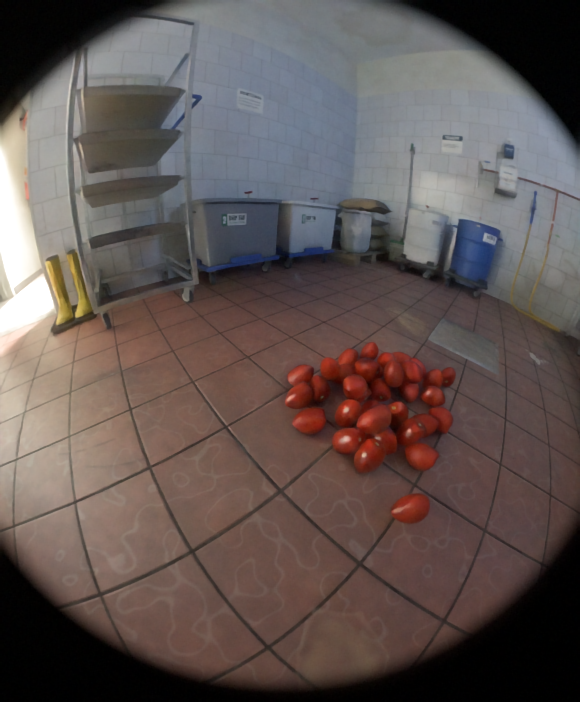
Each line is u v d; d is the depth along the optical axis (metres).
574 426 0.351
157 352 0.734
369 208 1.987
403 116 1.554
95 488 0.304
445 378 0.583
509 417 0.466
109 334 0.826
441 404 0.518
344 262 2.028
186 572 0.219
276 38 0.922
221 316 0.990
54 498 0.248
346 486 0.373
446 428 0.434
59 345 0.726
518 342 0.879
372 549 0.261
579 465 0.234
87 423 0.437
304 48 1.099
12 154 1.006
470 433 0.447
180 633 0.126
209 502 0.336
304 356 0.749
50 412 0.431
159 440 0.440
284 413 0.539
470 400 0.550
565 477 0.234
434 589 0.172
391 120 1.672
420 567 0.215
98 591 0.140
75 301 1.092
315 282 1.469
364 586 0.207
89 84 0.492
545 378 0.598
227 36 0.744
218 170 1.387
